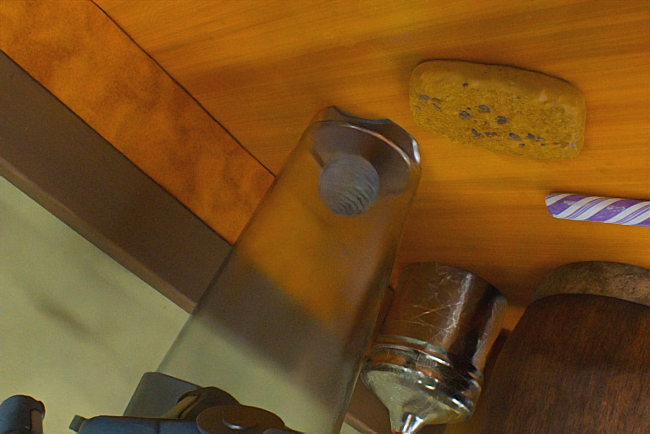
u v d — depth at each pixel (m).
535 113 0.290
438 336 0.452
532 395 0.358
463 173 0.375
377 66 0.328
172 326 0.430
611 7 0.244
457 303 0.461
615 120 0.292
